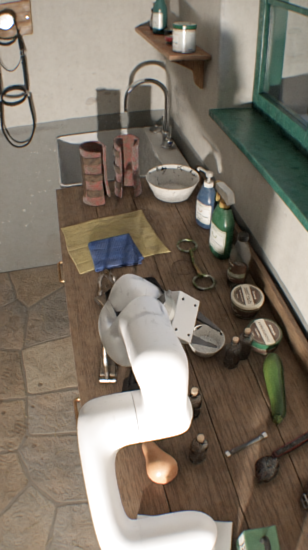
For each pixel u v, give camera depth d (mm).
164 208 1690
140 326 665
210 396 1079
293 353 1167
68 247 1516
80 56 1960
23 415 1983
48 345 2302
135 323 679
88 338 1221
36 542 1526
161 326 659
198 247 1513
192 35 1410
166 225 1608
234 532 816
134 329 668
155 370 596
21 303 2533
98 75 2049
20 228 2556
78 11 1798
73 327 1250
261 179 1277
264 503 863
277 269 1278
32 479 1742
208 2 1355
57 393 2082
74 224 1618
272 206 1239
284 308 1202
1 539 1521
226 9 1271
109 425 613
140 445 981
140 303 721
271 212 1253
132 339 655
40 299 2557
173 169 1804
